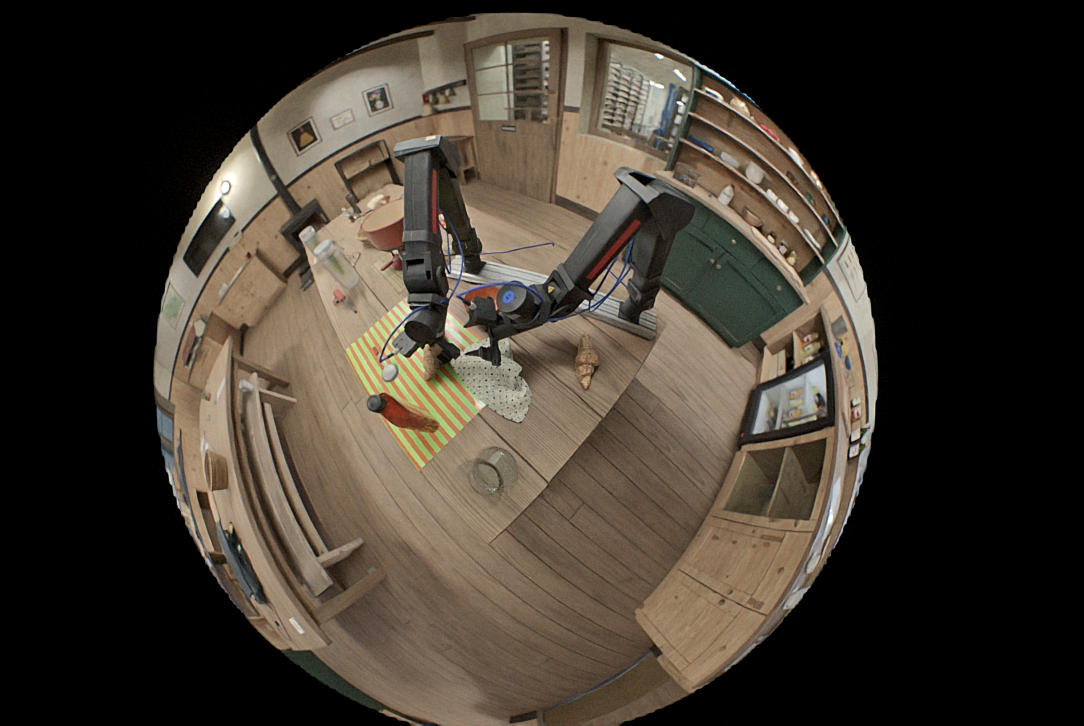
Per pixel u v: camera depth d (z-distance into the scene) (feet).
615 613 2.505
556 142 4.565
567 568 3.009
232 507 1.093
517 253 2.324
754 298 2.995
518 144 5.259
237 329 5.079
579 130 3.897
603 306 1.893
